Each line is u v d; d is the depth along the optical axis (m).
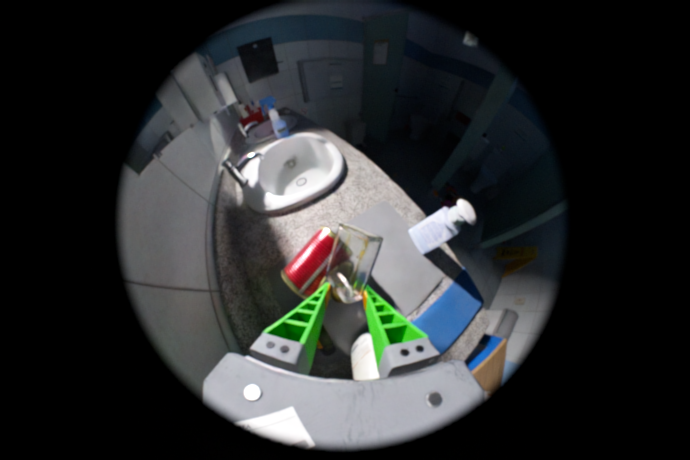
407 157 1.675
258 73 0.438
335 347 0.169
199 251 0.145
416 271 0.243
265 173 0.470
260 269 0.256
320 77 0.777
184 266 0.097
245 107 0.636
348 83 0.949
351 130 1.507
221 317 0.119
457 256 0.986
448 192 1.275
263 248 0.279
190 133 0.149
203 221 0.184
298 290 0.164
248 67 0.345
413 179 1.455
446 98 1.121
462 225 1.140
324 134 0.514
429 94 1.325
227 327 0.116
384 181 0.362
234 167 0.292
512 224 0.477
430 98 1.374
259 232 0.299
